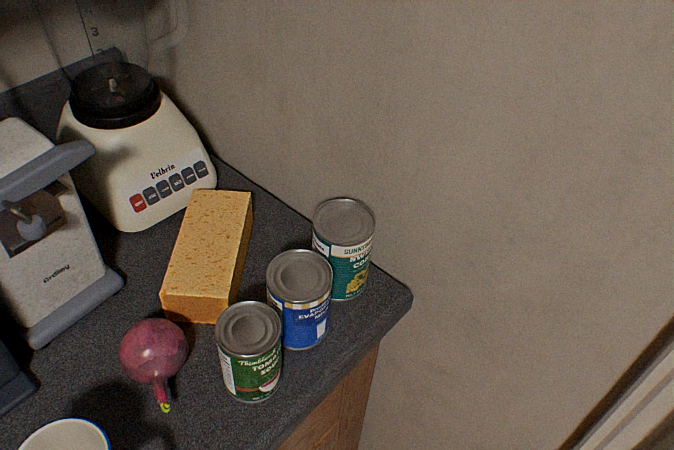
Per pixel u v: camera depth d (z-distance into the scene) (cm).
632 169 47.2
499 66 50.4
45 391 62.4
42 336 64.6
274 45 69.5
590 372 63.2
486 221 61.5
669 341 52.5
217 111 86.9
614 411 60.3
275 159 83.2
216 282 66.9
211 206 75.5
